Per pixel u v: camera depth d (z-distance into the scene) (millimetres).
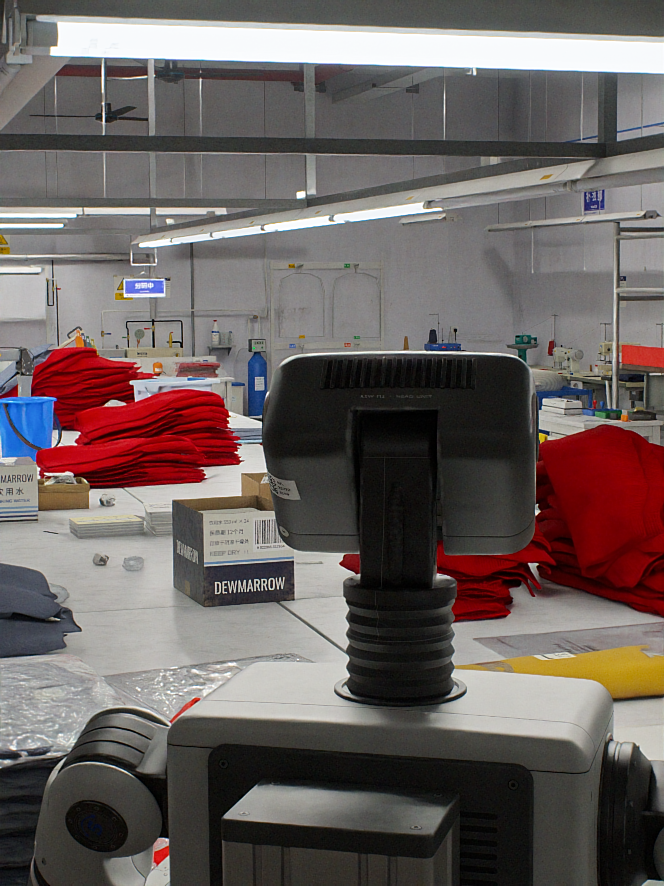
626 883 1131
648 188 15401
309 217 7227
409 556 1147
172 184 17460
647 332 15524
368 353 1182
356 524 1187
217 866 1125
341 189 17969
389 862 987
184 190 17500
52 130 17068
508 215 18526
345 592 1168
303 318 17982
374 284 18168
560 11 1908
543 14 1896
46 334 17199
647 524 3826
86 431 6830
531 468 1145
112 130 17237
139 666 3366
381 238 18143
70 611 3683
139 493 6132
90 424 6888
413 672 1149
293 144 4317
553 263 17536
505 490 1145
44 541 5009
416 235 18250
